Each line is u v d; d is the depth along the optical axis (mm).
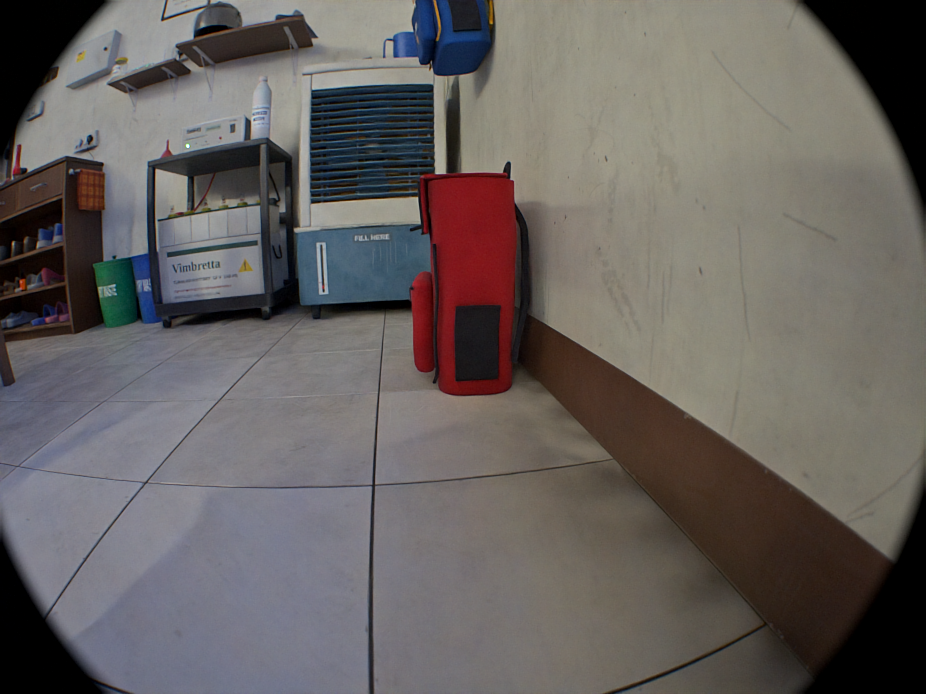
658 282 394
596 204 510
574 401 627
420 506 424
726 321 297
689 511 341
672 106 319
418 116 1384
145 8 1313
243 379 826
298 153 1711
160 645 207
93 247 1550
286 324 1386
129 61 1397
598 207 506
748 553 253
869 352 158
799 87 172
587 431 580
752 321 266
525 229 694
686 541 333
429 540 370
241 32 1281
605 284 510
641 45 338
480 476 481
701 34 248
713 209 296
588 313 567
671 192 351
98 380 804
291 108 1650
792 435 224
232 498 418
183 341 1190
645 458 427
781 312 234
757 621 218
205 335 1264
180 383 796
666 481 384
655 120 352
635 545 340
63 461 432
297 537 365
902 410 132
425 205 668
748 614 228
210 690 183
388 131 1381
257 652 227
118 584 254
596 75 447
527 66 686
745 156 245
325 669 222
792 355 226
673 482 372
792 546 208
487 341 694
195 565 305
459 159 1524
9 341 1365
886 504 135
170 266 1396
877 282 149
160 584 270
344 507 419
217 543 341
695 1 237
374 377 833
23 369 887
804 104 173
